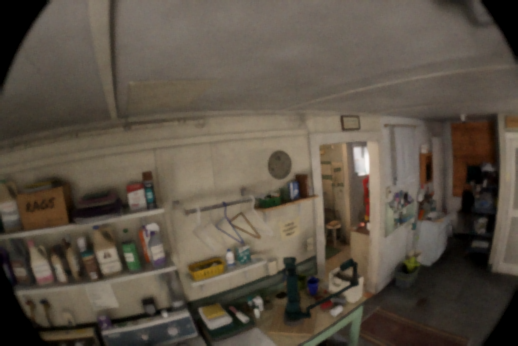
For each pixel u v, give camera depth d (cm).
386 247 290.0
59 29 27.3
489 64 57.8
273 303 175.8
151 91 86.6
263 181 184.1
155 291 142.1
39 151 99.4
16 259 77.1
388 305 254.8
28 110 59.7
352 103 178.4
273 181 188.9
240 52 64.6
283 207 194.9
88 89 65.3
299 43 61.1
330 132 220.2
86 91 66.5
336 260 412.6
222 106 149.3
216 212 165.3
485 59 54.3
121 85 72.1
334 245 479.6
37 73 38.6
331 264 400.8
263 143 182.8
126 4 29.5
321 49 66.1
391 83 106.7
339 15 44.2
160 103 110.3
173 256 149.0
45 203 87.8
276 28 50.9
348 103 177.9
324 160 510.3
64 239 95.9
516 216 198.5
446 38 47.3
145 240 129.9
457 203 399.2
